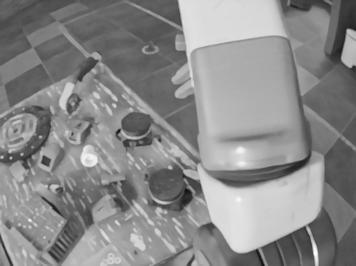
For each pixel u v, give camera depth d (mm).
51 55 2733
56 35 3059
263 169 178
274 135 173
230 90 183
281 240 199
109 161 821
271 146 171
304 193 183
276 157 172
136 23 3123
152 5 3508
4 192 732
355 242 1322
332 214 1493
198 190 755
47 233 554
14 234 530
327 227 202
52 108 939
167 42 2793
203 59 187
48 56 2725
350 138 1914
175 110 2115
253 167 176
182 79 668
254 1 171
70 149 851
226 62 182
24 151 825
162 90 2272
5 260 587
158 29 2999
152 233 672
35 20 3537
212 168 193
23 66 2639
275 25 169
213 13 181
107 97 1013
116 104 986
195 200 735
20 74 2540
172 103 2167
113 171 798
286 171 177
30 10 3948
